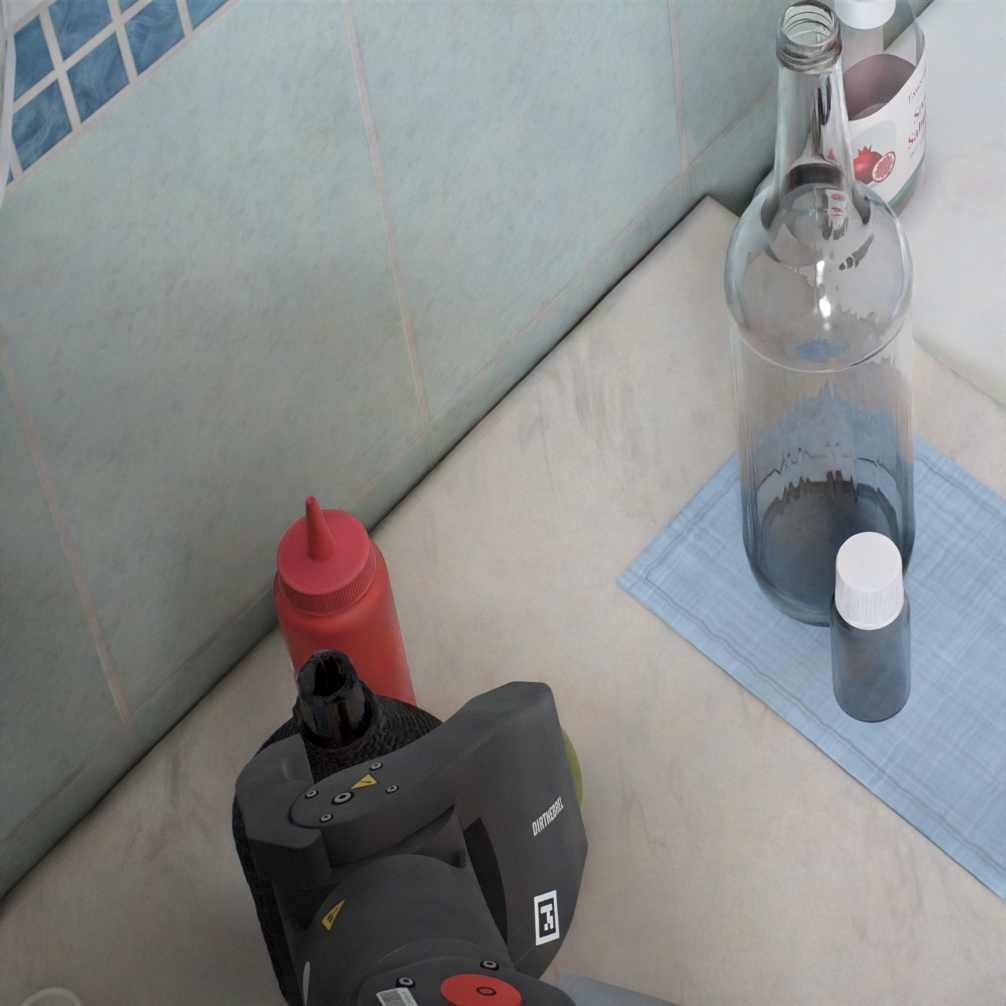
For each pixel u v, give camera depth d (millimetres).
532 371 1435
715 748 1287
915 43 1601
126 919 1249
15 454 1152
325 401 1311
